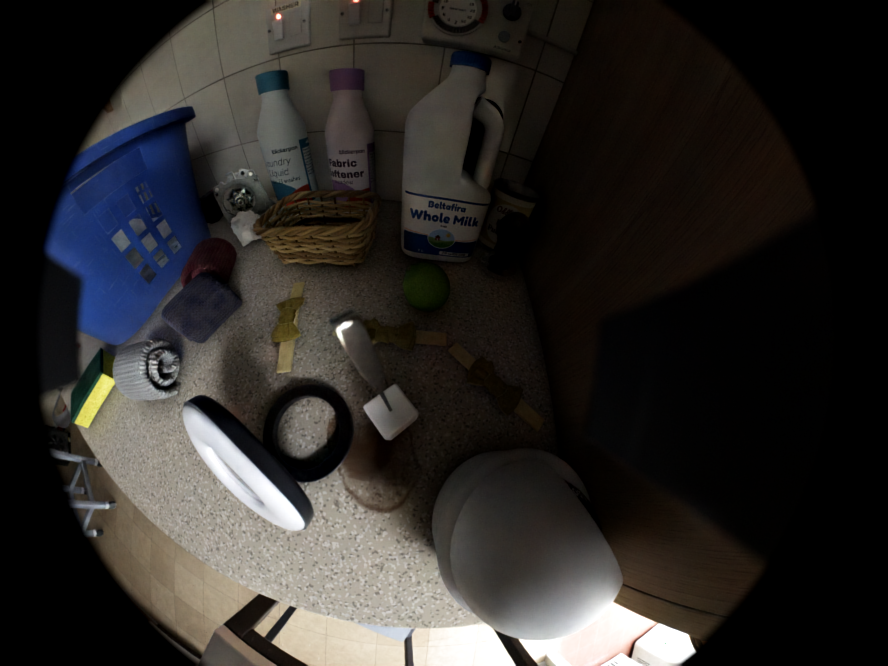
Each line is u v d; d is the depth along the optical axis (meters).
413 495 0.131
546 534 0.054
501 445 0.161
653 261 0.095
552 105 0.195
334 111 0.175
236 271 0.218
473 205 0.206
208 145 0.206
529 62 0.145
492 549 0.059
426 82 0.192
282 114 0.163
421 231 0.235
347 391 0.166
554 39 0.104
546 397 0.192
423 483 0.137
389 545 0.108
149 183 0.086
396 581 0.092
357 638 0.350
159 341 0.108
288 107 0.163
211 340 0.161
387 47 0.141
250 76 0.127
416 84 0.195
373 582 0.089
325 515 0.111
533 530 0.057
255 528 0.090
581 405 0.151
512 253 0.256
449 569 0.072
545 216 0.245
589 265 0.161
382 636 0.378
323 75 0.166
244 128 0.207
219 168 0.261
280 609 0.346
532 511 0.064
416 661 0.305
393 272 0.255
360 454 0.140
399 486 0.133
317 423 0.147
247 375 0.153
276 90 0.133
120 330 0.103
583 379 0.155
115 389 0.085
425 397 0.175
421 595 0.088
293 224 0.246
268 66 0.124
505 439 0.164
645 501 0.070
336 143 0.207
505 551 0.055
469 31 0.109
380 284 0.240
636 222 0.106
